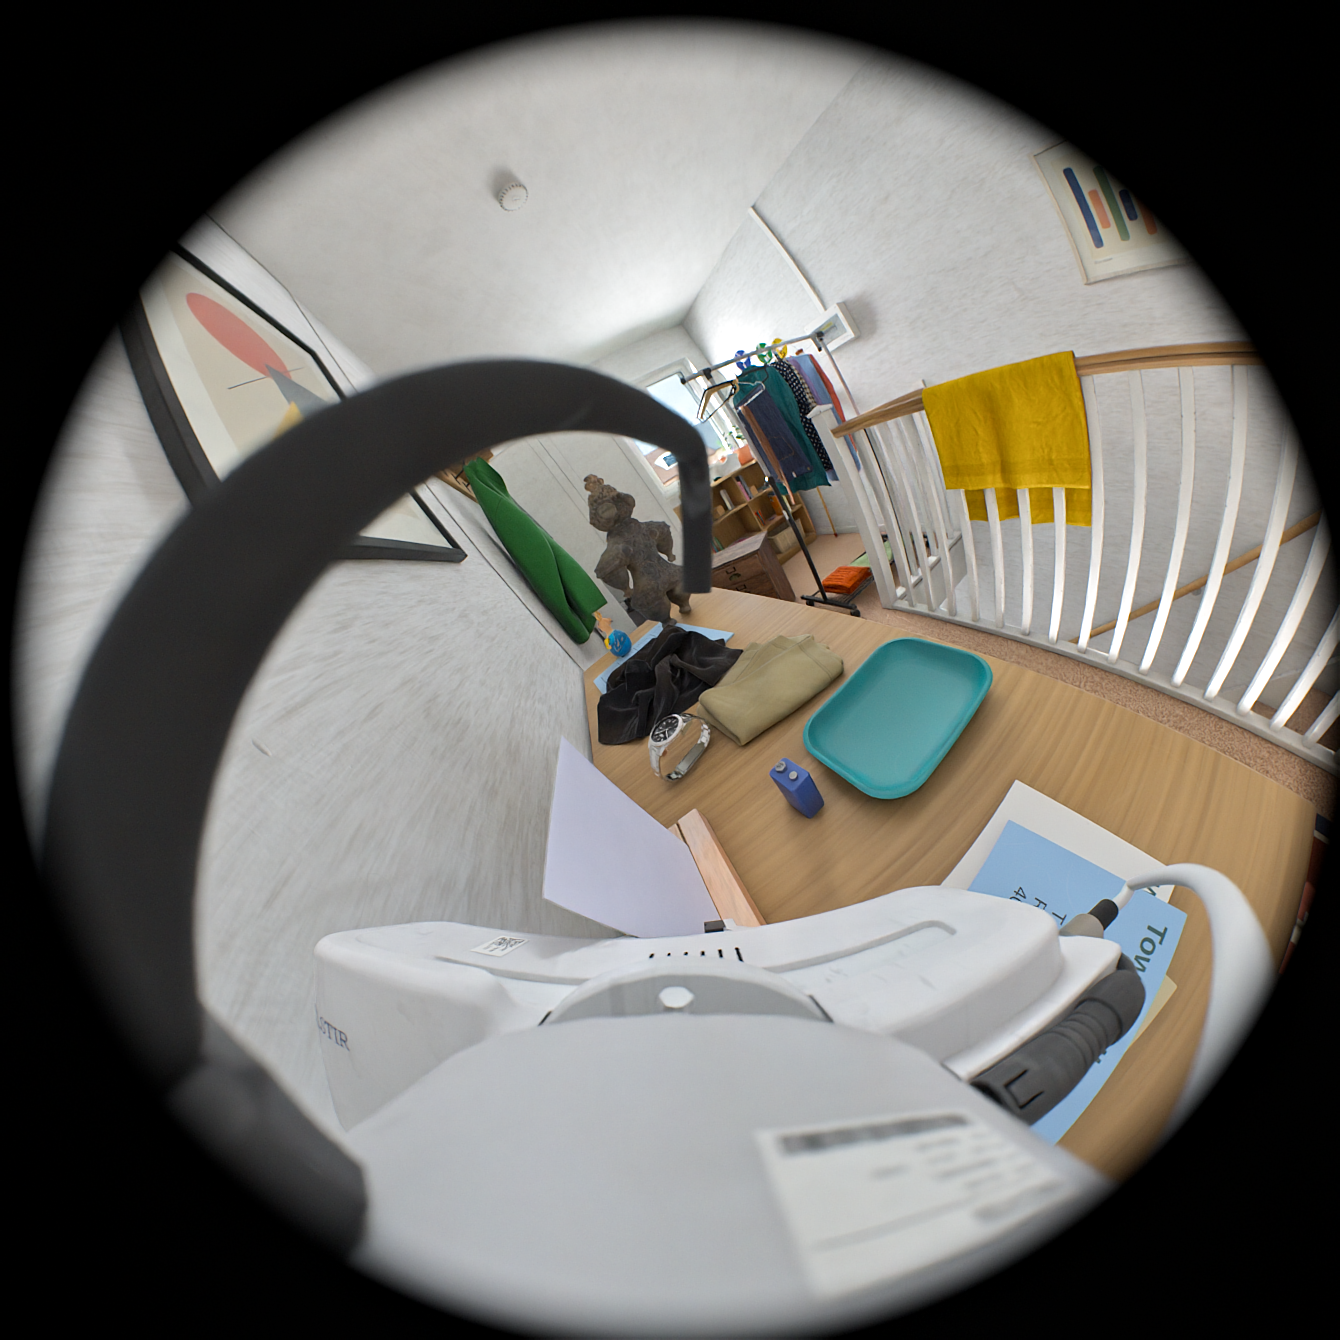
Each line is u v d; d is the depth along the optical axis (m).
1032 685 0.154
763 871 0.198
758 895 0.186
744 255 0.986
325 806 0.097
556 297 0.953
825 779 0.224
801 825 0.208
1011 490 0.615
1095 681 0.546
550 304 0.985
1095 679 0.548
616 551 0.556
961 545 1.462
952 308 0.588
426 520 0.438
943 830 0.144
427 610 0.310
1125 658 0.805
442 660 0.285
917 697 0.214
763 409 1.149
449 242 0.358
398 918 0.096
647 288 1.202
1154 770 0.064
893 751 0.198
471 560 0.595
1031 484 0.491
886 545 1.724
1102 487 0.321
